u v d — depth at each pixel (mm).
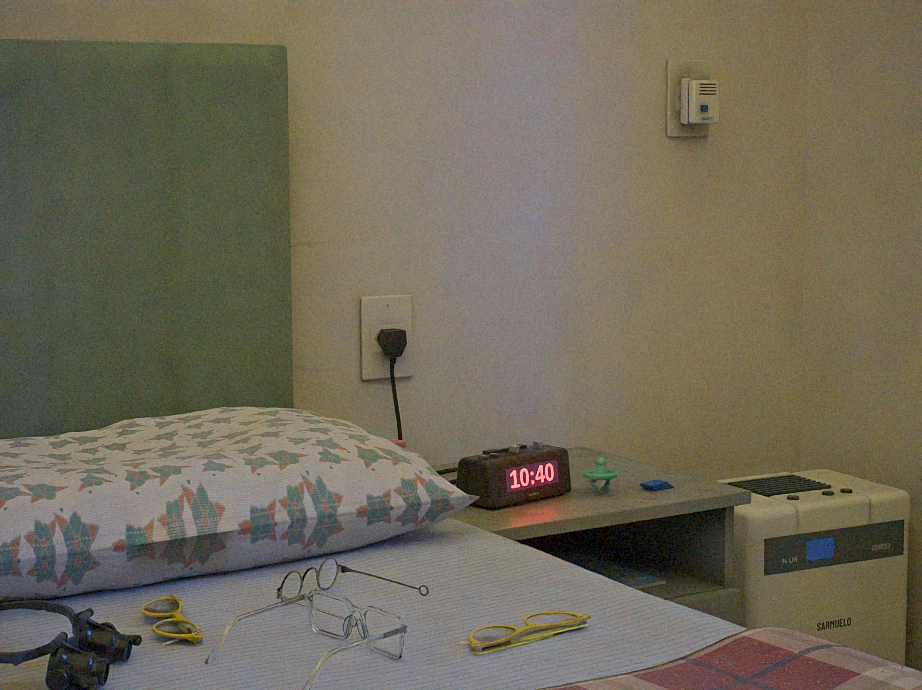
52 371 2158
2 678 1446
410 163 2455
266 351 2295
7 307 2109
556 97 2571
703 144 2722
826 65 2777
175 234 2222
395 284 2464
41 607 1524
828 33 2768
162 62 2184
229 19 2292
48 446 1907
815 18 2791
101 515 1665
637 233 2674
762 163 2788
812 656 1417
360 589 1713
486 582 1730
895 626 2613
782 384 2860
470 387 2547
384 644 1534
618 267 2662
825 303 2818
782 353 2853
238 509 1743
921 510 2666
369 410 2463
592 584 1698
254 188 2260
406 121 2445
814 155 2816
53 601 1680
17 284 2113
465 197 2508
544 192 2578
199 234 2230
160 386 2225
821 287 2823
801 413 2887
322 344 2414
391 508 1824
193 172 2217
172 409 2241
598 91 2609
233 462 1781
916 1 2601
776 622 2508
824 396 2836
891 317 2692
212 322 2251
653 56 2654
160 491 1705
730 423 2811
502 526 2112
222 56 2222
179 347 2241
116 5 2211
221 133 2228
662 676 1419
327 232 2399
